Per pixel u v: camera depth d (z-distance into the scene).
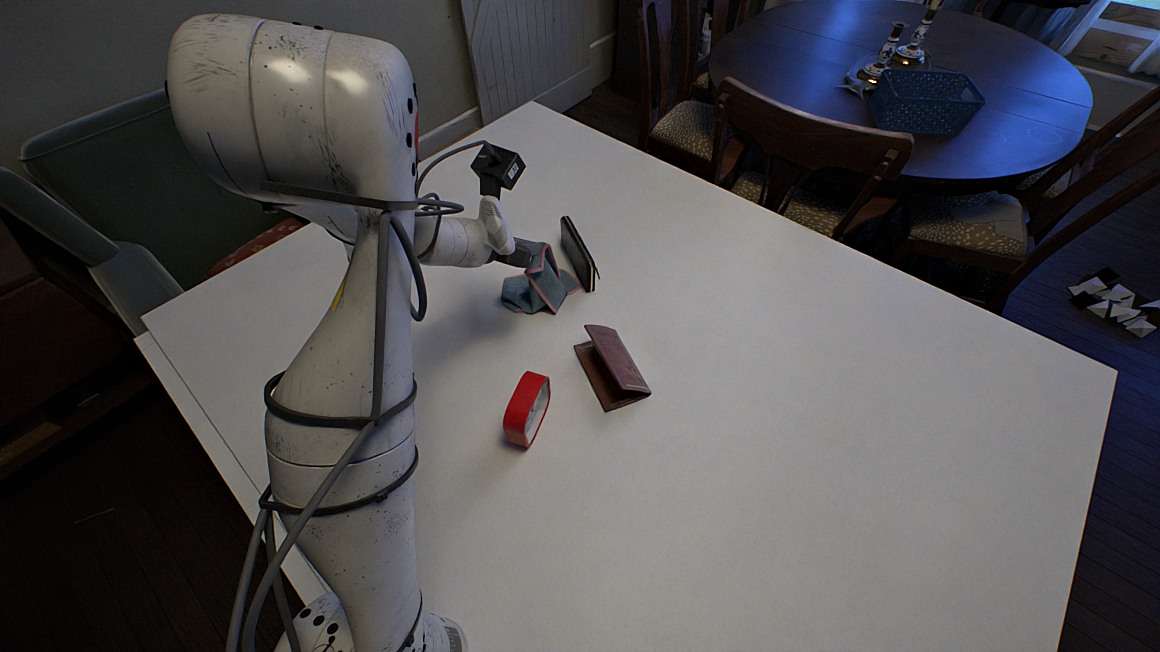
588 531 0.702
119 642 1.333
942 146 1.459
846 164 1.176
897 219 2.368
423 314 0.314
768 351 0.893
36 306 1.250
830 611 0.635
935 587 0.650
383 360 0.256
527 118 1.425
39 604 1.394
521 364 0.885
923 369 0.864
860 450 0.771
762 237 1.087
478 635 0.624
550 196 1.192
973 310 0.946
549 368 0.878
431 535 0.702
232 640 0.257
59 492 1.598
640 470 0.757
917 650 0.607
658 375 0.865
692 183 1.216
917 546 0.682
